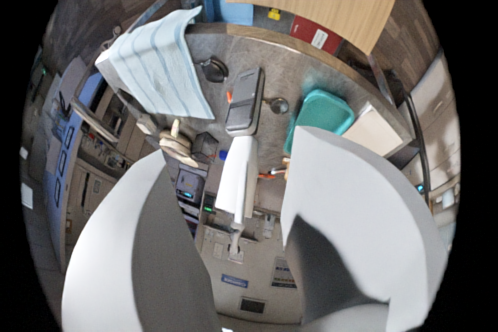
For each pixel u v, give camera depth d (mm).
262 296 2487
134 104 472
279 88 283
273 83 277
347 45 691
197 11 226
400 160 509
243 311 2360
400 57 386
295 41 207
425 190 223
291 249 73
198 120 485
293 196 73
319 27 525
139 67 288
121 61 261
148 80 333
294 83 258
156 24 227
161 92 375
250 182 434
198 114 442
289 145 443
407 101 398
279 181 820
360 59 707
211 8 646
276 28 700
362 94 197
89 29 600
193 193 2513
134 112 535
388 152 272
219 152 668
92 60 661
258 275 2630
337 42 540
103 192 2010
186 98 383
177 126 491
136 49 228
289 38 209
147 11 383
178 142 597
